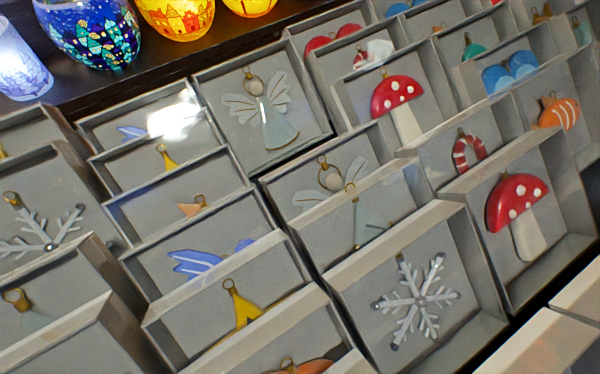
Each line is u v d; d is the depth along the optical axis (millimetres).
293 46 319
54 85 391
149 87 423
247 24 455
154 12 376
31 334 169
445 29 324
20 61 344
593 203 317
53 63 416
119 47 371
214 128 268
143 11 384
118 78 396
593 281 201
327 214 208
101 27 344
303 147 332
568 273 280
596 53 314
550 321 185
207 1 395
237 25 454
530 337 182
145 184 224
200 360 182
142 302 212
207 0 395
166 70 418
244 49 463
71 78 398
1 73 338
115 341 156
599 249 291
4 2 362
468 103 329
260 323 189
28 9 377
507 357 177
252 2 425
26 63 351
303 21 338
